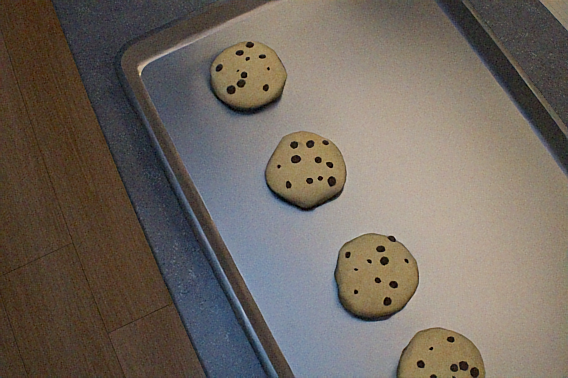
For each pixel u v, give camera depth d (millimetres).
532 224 445
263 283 433
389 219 448
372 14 514
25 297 1358
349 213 450
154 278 1370
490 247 439
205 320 426
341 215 450
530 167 461
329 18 513
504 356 411
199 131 477
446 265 435
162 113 483
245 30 510
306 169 444
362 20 511
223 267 424
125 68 485
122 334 1326
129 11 522
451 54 498
